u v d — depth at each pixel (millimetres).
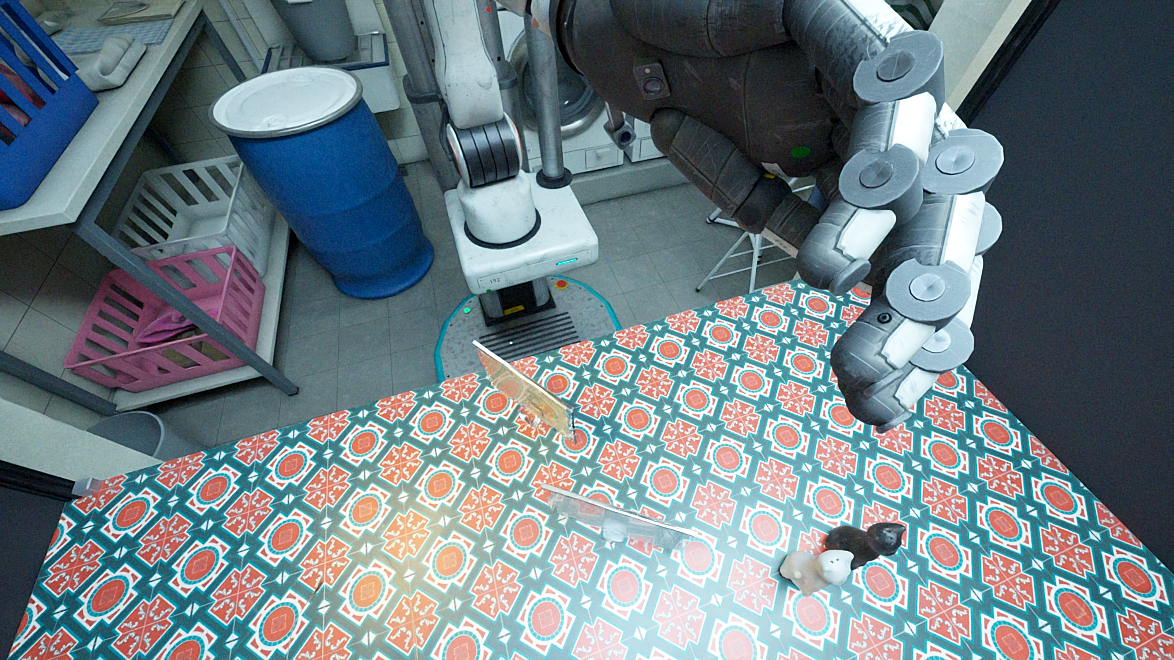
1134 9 435
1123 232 487
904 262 123
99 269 1495
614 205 2218
